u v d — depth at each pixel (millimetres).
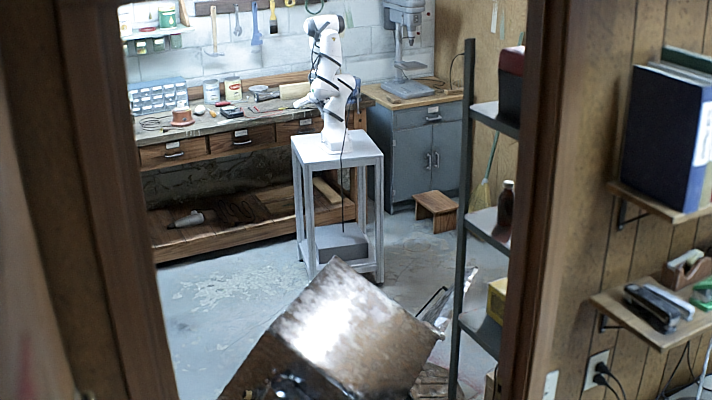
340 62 3629
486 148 4798
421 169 4807
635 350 1860
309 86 4437
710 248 1790
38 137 977
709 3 1491
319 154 3711
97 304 1114
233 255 4384
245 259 4335
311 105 4287
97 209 1046
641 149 1429
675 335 1468
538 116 1439
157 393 1216
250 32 4499
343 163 3662
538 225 1524
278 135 4207
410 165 4755
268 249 4449
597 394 1856
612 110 1468
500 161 4677
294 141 3905
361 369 2230
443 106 4691
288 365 2178
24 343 488
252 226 4375
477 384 3195
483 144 4821
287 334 2184
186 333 3614
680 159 1335
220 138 4050
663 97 1344
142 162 3894
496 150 4694
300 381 2185
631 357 1864
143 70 4283
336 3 4684
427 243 4477
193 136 3939
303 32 4660
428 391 2993
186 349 3485
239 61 4540
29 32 917
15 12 899
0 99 775
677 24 1466
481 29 4561
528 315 1622
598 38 1376
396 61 4835
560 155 1431
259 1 4425
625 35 1407
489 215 2072
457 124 4801
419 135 4696
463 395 3081
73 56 947
